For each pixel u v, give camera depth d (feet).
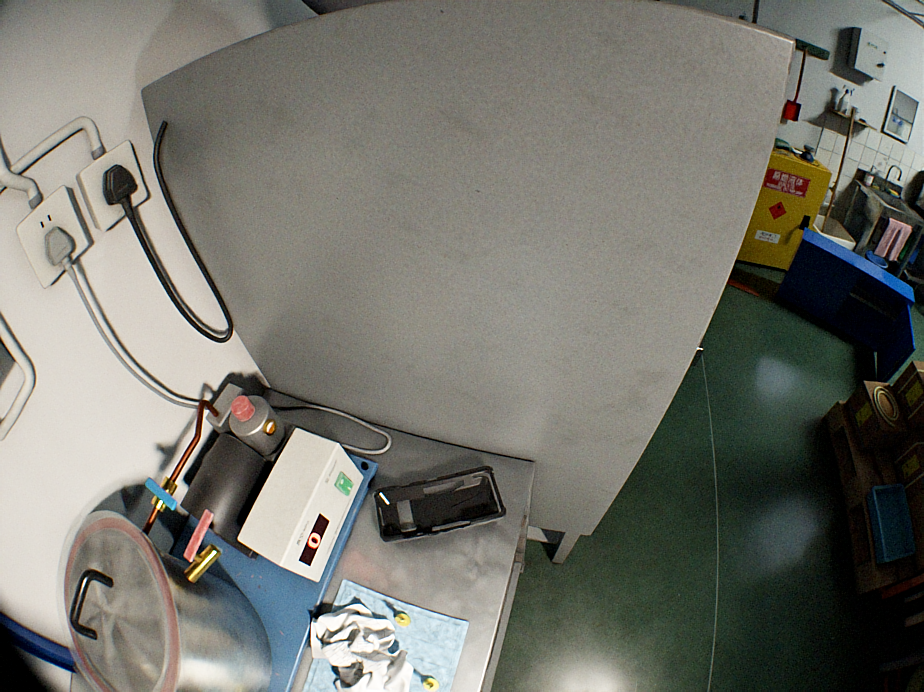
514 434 1.783
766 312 7.254
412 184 1.018
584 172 0.903
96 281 0.911
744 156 0.775
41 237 0.543
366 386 1.797
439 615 1.278
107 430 0.952
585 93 0.775
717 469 4.718
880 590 2.609
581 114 0.810
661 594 3.478
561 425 1.649
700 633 3.019
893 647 1.855
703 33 0.620
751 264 8.604
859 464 3.972
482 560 1.505
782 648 2.594
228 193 1.161
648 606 3.379
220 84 0.861
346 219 1.142
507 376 1.489
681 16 0.609
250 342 1.845
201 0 0.986
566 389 1.470
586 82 0.757
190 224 1.323
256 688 0.737
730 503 4.303
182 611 0.630
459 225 1.079
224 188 1.148
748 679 2.393
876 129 6.151
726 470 4.692
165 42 0.915
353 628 1.126
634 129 0.805
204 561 0.851
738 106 0.704
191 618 0.649
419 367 1.578
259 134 0.976
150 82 0.935
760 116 0.702
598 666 2.855
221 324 1.750
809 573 3.298
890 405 4.043
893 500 3.344
